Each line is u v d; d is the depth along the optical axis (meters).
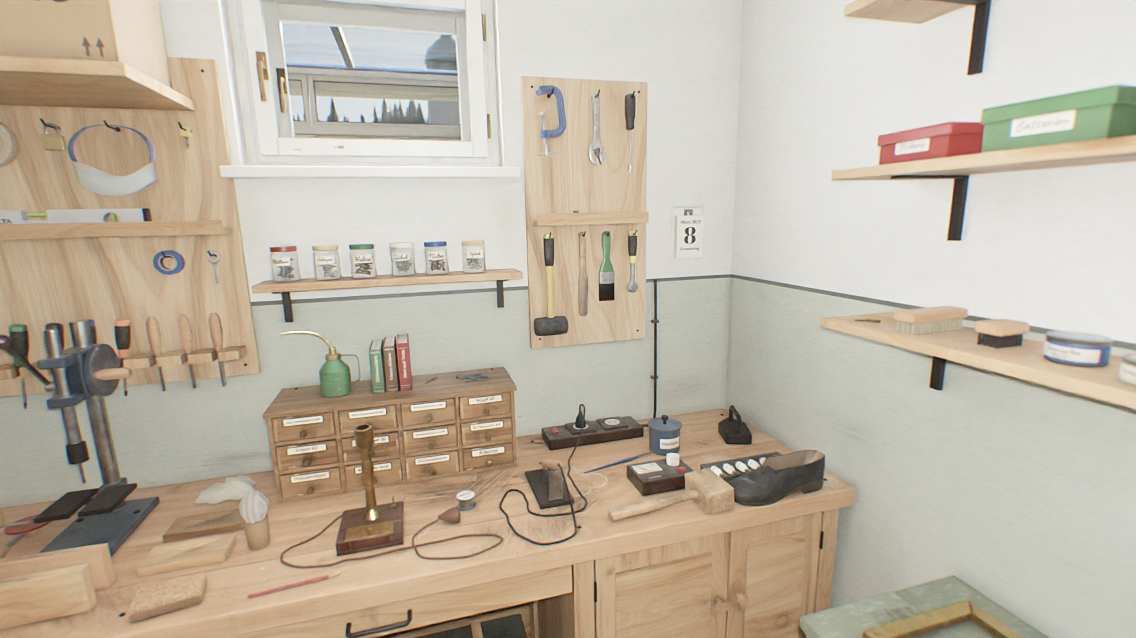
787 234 1.567
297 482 1.360
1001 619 1.004
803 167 1.483
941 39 1.080
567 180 1.614
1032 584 0.991
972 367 1.068
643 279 1.748
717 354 1.905
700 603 1.332
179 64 1.288
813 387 1.509
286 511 1.320
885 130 1.222
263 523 1.169
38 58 0.954
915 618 0.987
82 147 1.264
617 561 1.241
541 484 1.402
